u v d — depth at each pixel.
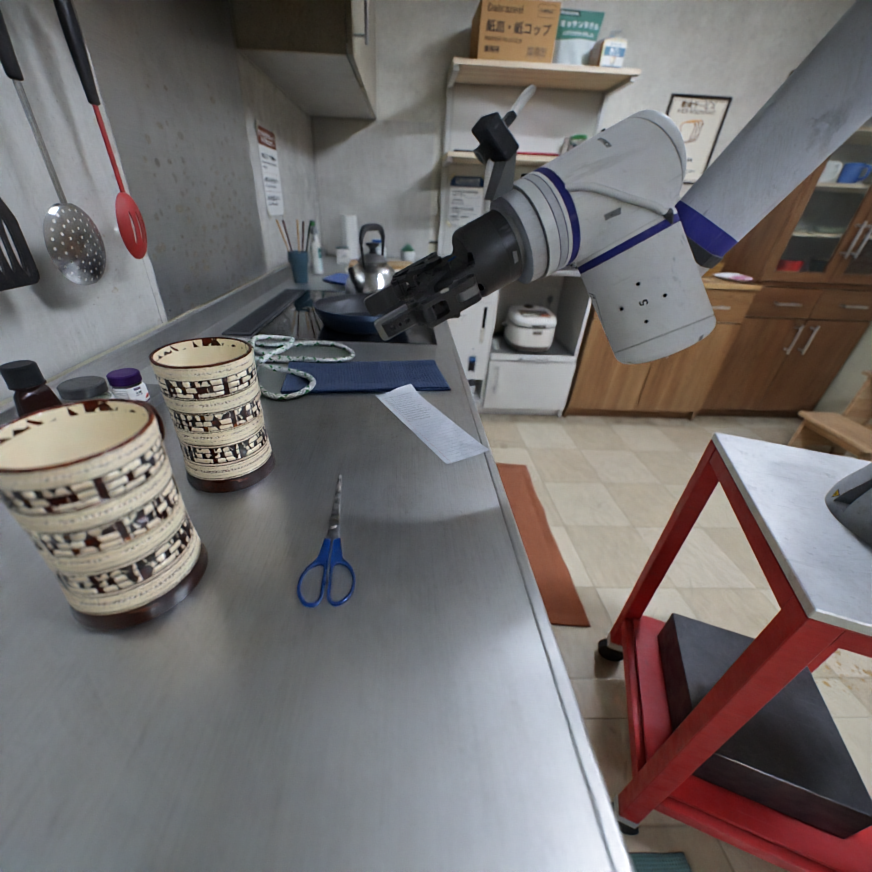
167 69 0.812
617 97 1.987
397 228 2.276
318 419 0.589
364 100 1.644
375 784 0.222
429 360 0.810
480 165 2.104
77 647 0.282
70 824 0.203
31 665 0.270
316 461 0.494
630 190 0.358
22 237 0.440
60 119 0.568
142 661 0.275
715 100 2.000
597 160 0.355
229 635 0.294
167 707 0.251
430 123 2.024
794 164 0.388
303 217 1.908
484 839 0.205
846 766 0.672
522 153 1.934
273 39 1.122
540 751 0.239
